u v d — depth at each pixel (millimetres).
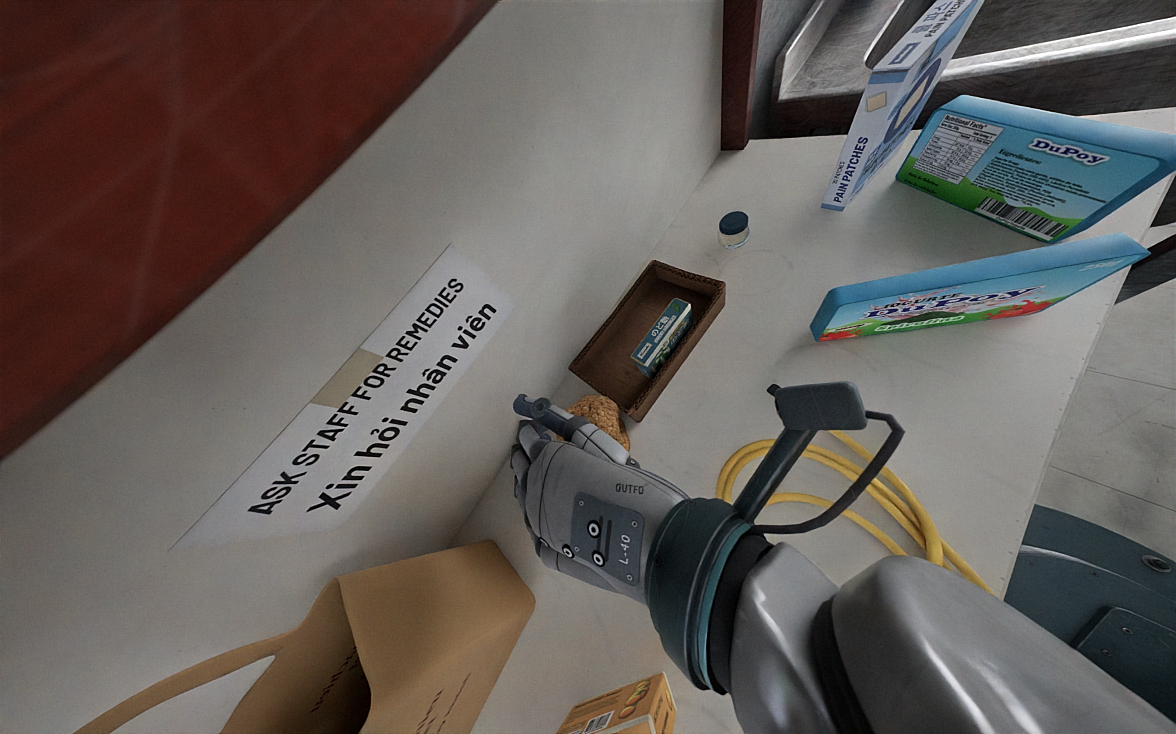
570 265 338
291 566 240
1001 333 262
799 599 103
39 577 157
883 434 260
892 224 337
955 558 213
